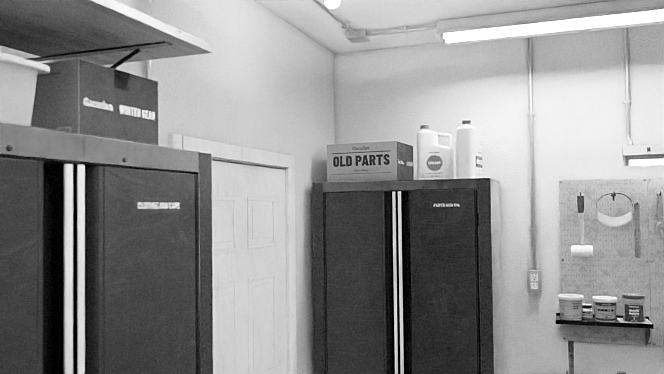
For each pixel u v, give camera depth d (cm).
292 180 301.4
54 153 101.4
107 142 113.2
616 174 311.7
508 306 328.2
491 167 332.9
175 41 138.5
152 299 124.7
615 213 309.7
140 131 136.0
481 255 288.1
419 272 298.1
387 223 306.2
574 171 318.5
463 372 289.9
